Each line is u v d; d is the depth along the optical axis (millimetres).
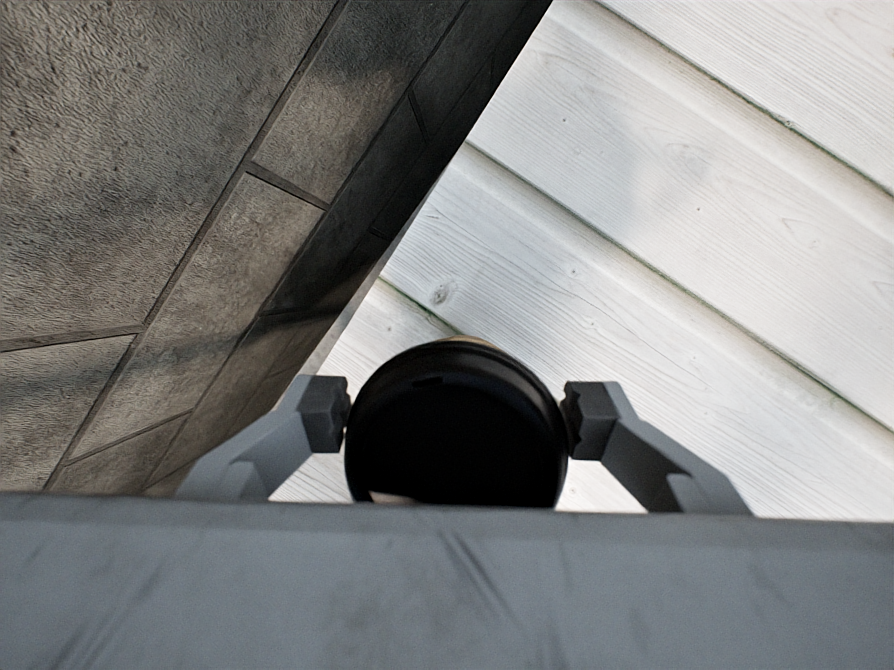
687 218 179
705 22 168
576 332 192
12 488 380
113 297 328
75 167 236
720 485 77
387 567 58
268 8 273
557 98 179
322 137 428
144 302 363
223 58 269
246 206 396
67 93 208
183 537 62
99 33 202
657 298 185
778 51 166
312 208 513
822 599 54
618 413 97
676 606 53
